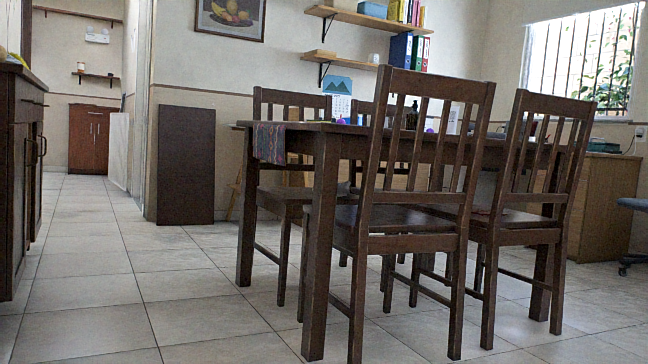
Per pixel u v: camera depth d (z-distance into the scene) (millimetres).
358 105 2510
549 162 1710
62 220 3165
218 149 3510
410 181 1410
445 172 4564
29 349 1405
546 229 1780
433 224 1528
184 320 1703
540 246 1960
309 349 1454
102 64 5893
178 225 3296
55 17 5603
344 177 3655
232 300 1940
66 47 5692
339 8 3602
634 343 1820
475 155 1482
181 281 2124
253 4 3487
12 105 1389
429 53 4299
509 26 4321
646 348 1780
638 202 2786
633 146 3323
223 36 3425
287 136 1692
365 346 1607
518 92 1552
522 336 1801
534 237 1751
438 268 2697
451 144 1641
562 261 1821
